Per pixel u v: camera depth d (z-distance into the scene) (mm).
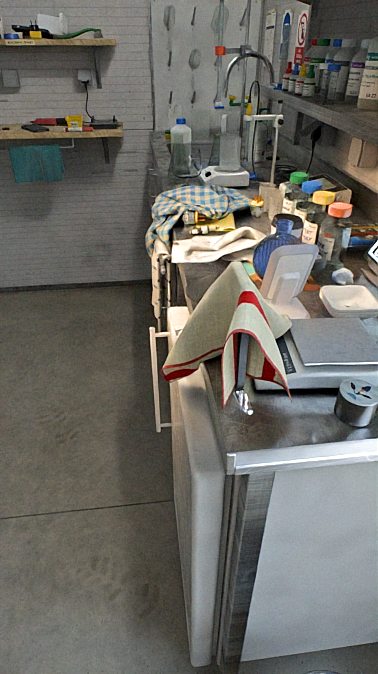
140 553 1321
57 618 1173
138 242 2587
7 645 1121
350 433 534
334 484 658
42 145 2008
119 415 1804
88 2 1906
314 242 947
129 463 1600
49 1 1888
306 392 596
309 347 612
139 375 2017
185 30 1993
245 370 574
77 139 2221
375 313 720
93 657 1100
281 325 615
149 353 2158
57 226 2472
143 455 1631
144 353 2158
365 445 536
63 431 1731
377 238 912
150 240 1180
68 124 1986
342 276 831
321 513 702
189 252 982
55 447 1663
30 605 1200
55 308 2517
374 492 684
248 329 471
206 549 725
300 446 519
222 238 984
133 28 1980
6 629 1152
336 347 612
